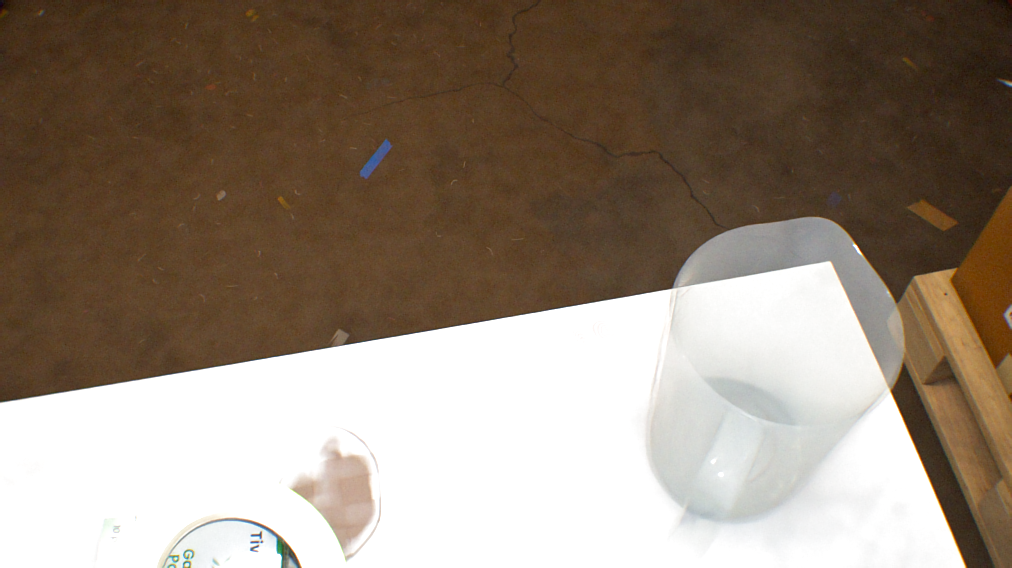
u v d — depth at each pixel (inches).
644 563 22.79
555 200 73.86
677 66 82.03
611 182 74.97
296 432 24.34
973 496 60.81
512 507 23.46
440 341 25.87
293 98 78.77
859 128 79.03
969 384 59.80
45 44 81.87
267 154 75.53
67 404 24.49
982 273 60.31
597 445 24.40
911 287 64.71
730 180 75.48
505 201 73.67
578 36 83.58
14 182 73.51
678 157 76.55
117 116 77.38
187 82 79.55
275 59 81.15
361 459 23.98
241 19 83.77
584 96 79.75
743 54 83.17
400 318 67.95
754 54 83.23
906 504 23.69
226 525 21.92
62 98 78.39
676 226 72.91
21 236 70.75
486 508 23.43
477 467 24.00
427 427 24.53
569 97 79.63
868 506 23.65
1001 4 88.93
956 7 88.22
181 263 69.85
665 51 82.96
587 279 70.13
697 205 74.05
